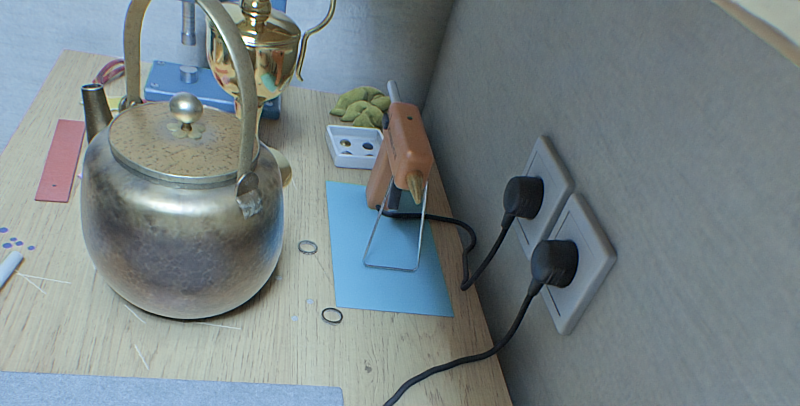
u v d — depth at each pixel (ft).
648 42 1.413
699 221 1.215
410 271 2.123
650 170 1.374
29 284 1.730
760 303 1.060
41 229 1.892
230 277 1.593
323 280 2.008
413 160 1.861
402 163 1.872
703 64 1.235
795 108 1.019
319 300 1.938
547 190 1.777
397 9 2.850
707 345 1.172
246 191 1.502
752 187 1.094
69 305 1.708
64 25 2.765
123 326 1.698
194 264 1.517
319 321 1.874
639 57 1.442
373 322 1.922
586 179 1.629
